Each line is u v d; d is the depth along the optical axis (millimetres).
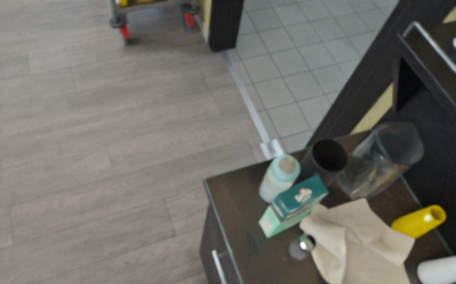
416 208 834
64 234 1591
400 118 827
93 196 1693
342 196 831
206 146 1893
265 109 2056
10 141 1794
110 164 1785
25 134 1822
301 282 723
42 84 1989
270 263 736
